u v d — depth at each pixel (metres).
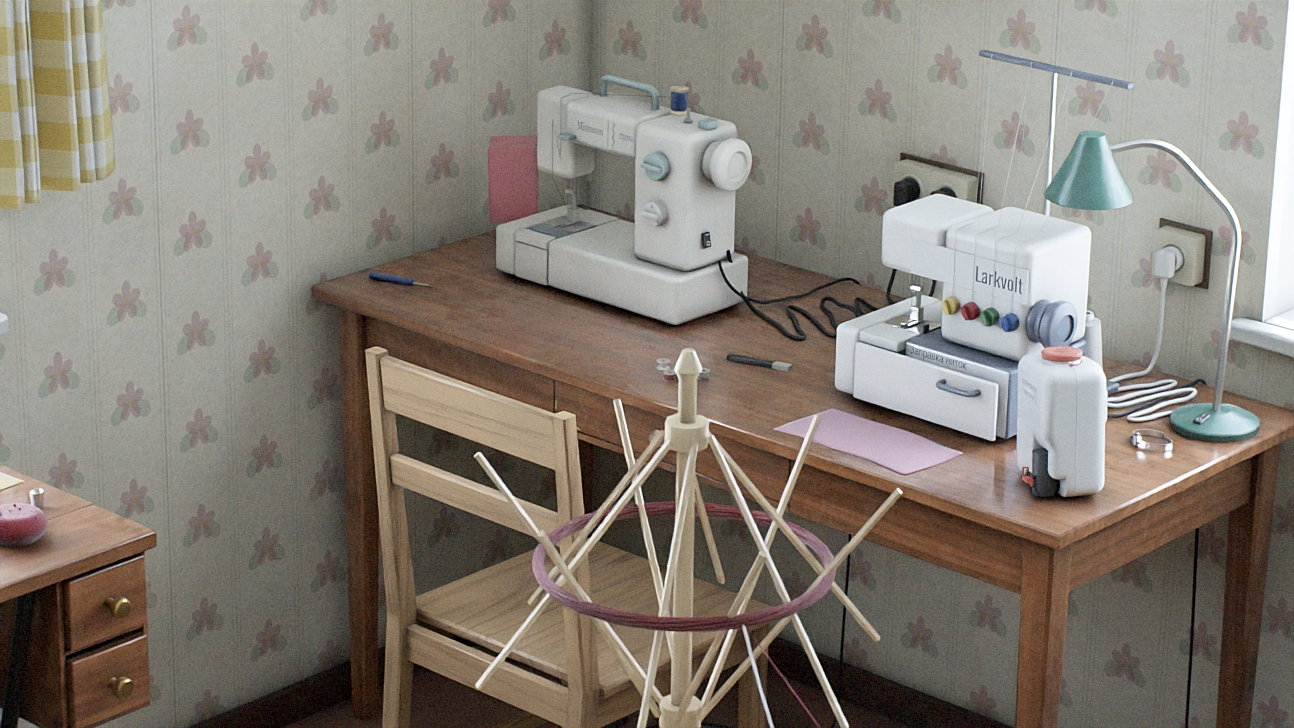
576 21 5.520
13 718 4.222
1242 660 4.779
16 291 4.763
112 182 4.849
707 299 5.023
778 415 4.651
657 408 4.702
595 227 5.200
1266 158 4.695
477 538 5.646
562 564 3.167
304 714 5.405
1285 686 4.892
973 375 4.561
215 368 5.093
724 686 3.340
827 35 5.200
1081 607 5.123
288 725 5.381
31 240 4.762
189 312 5.025
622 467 5.755
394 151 5.272
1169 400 4.732
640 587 4.817
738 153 4.935
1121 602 5.067
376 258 5.300
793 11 5.236
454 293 5.138
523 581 4.832
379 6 5.170
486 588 4.806
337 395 5.308
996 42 4.975
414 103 5.280
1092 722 5.163
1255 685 4.929
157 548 5.093
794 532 3.397
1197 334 4.849
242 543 5.228
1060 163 4.947
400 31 5.218
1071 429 4.332
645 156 4.956
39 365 4.829
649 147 4.967
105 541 4.164
